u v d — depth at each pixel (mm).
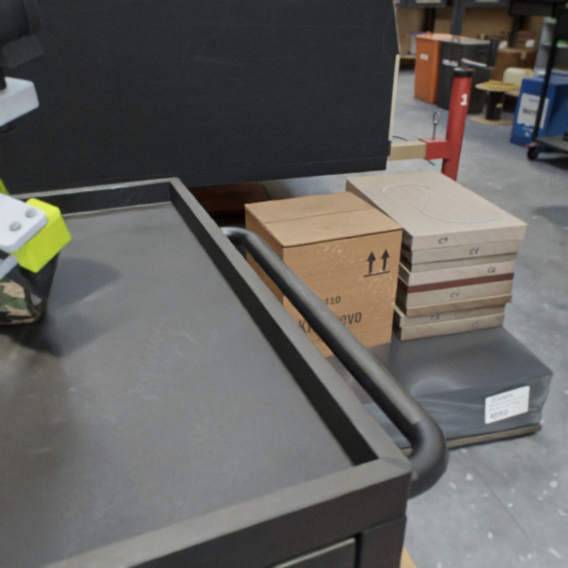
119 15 1435
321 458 292
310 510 239
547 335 1792
